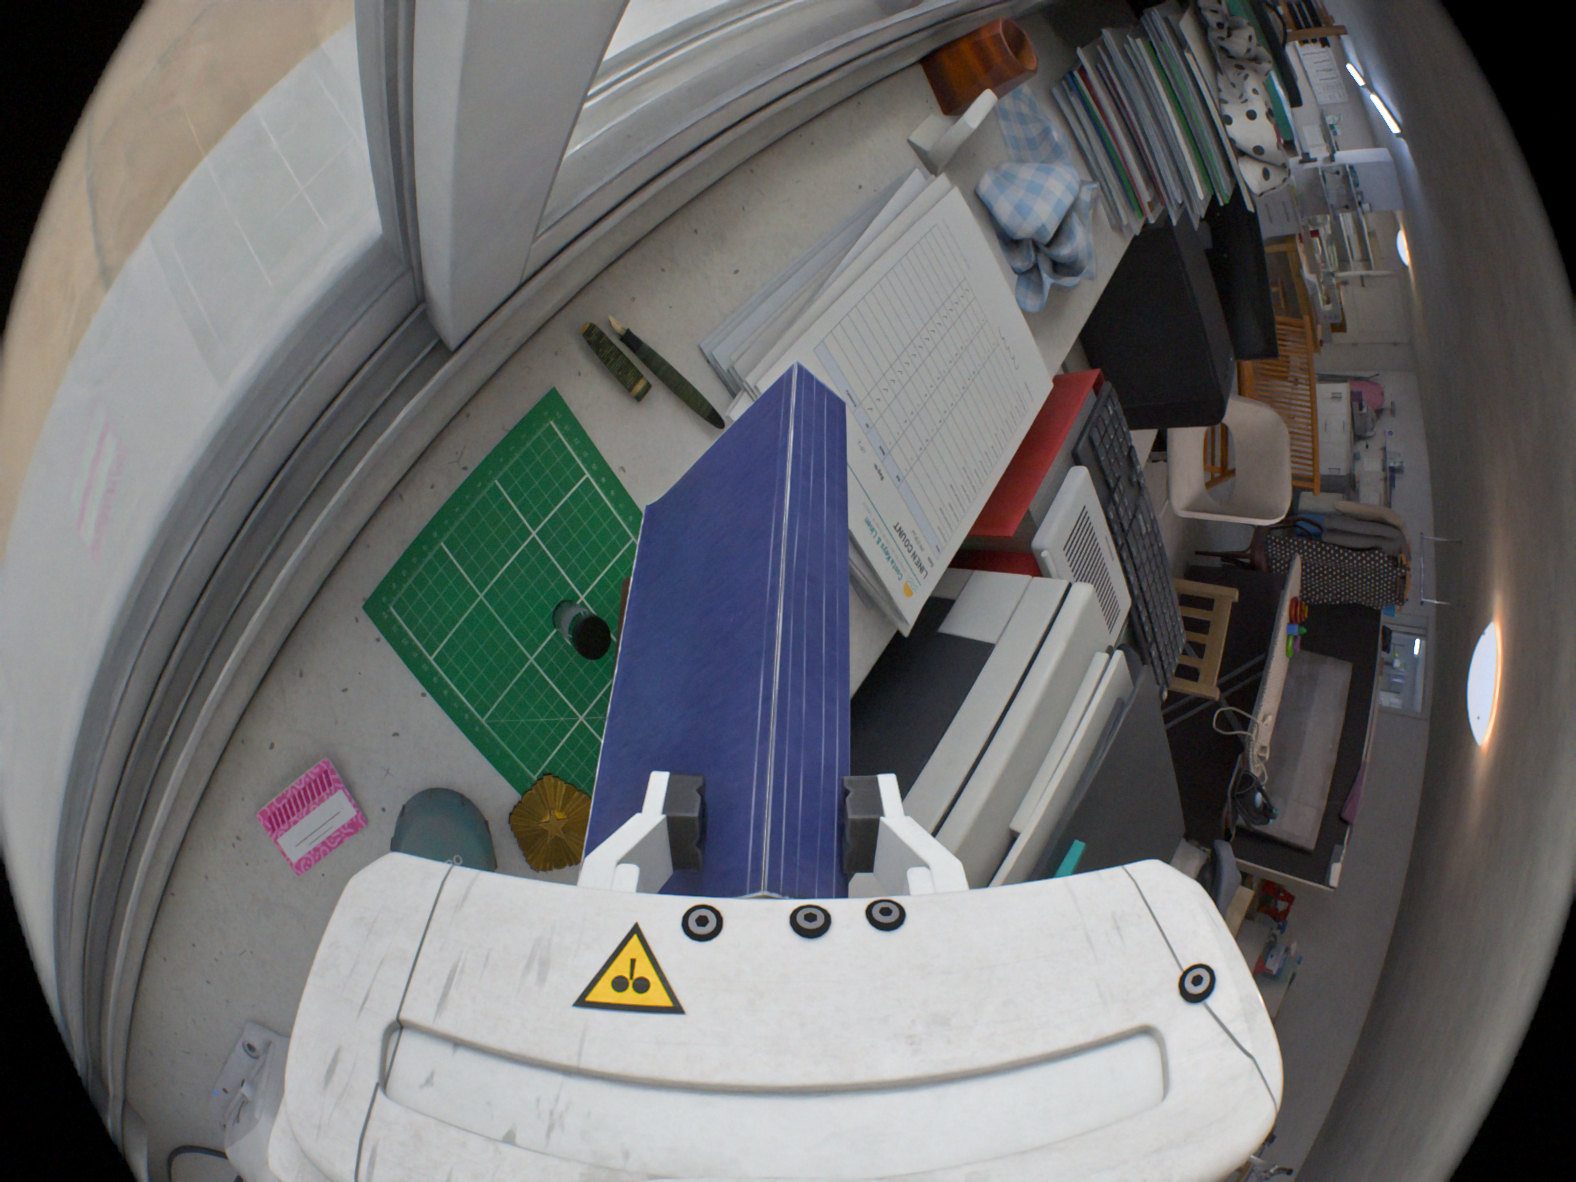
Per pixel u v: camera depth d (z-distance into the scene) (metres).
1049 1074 0.080
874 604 0.520
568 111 0.152
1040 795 0.438
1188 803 2.355
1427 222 1.448
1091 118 0.648
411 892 0.102
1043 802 0.432
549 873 0.390
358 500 0.284
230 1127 0.188
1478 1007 0.332
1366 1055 1.456
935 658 0.557
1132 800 0.487
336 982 0.078
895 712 0.545
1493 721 0.859
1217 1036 0.072
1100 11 0.763
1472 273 0.798
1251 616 2.658
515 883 0.111
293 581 0.264
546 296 0.335
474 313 0.264
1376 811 2.786
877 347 0.460
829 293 0.438
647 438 0.410
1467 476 1.515
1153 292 0.967
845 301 0.441
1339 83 2.934
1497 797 0.670
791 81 0.348
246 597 0.236
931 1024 0.089
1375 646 2.312
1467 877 0.801
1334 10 1.826
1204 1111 0.060
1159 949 0.095
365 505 0.287
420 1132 0.061
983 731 0.462
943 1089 0.080
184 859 0.228
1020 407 0.558
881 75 0.474
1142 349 1.074
